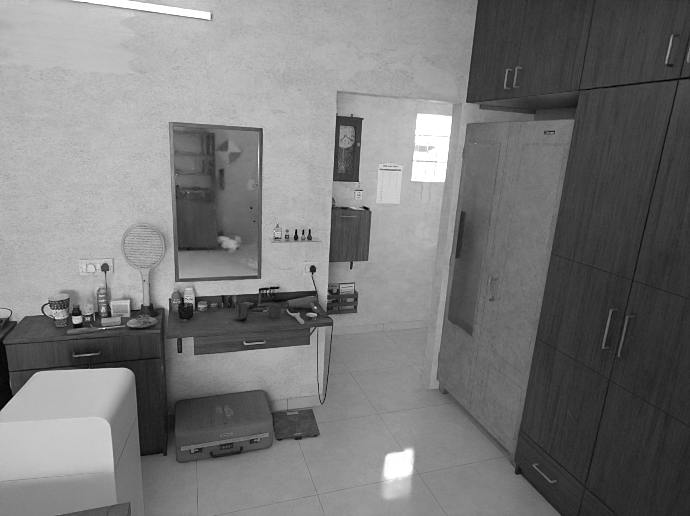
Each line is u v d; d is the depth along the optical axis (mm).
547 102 2639
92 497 1648
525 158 2453
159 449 2596
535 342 2394
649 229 1780
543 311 2332
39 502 1612
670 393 1720
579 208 2097
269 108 2556
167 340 2713
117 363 2344
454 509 2324
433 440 2864
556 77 2205
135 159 2405
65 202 2352
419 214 4306
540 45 2298
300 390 3099
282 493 2362
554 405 2280
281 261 2815
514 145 2533
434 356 3397
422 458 2692
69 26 2165
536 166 2377
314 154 2707
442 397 3367
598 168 1993
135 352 2359
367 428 2946
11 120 2188
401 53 2718
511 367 2612
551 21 2225
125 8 2215
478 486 2493
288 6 2451
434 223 4384
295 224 2782
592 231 2033
